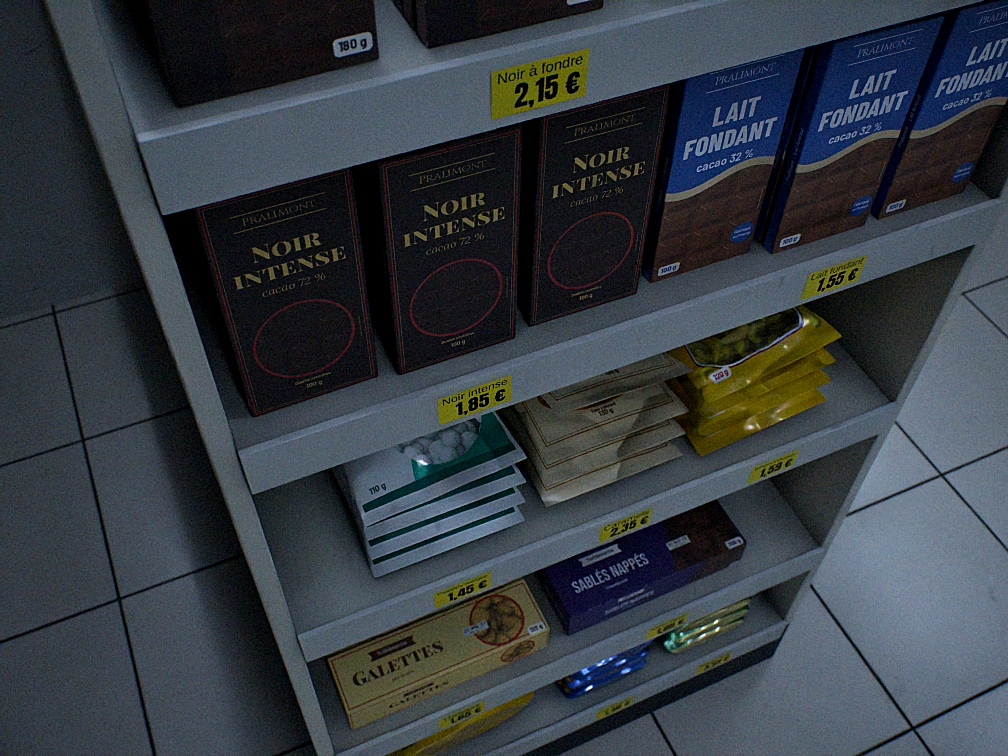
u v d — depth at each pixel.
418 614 0.807
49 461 1.542
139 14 0.476
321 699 1.000
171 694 1.308
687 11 0.475
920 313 0.850
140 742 1.267
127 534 1.461
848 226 0.709
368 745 0.965
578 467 0.812
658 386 0.831
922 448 1.582
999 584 1.429
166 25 0.399
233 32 0.414
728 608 1.181
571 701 1.189
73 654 1.341
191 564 1.431
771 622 1.258
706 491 0.870
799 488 1.123
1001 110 0.686
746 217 0.666
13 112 1.479
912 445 1.586
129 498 1.501
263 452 0.578
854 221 0.707
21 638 1.355
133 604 1.390
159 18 0.396
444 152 0.507
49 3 0.357
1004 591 1.422
